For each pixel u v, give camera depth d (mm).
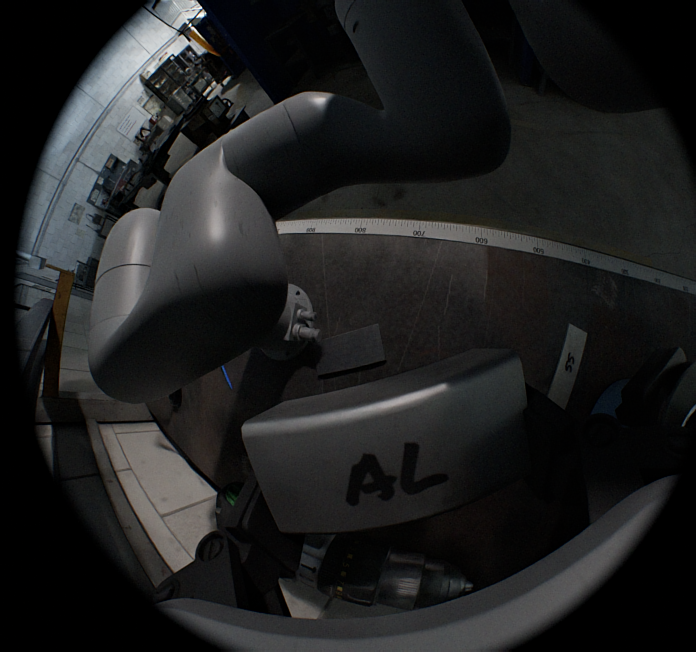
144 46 2848
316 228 424
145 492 287
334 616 190
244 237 104
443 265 340
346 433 53
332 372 349
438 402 53
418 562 96
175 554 193
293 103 118
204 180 105
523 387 51
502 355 56
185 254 85
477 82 82
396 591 79
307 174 140
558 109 1163
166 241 88
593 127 1026
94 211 3557
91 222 3537
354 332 353
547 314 274
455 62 78
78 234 3182
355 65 2049
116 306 96
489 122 96
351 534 123
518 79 1347
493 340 295
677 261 638
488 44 1586
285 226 451
